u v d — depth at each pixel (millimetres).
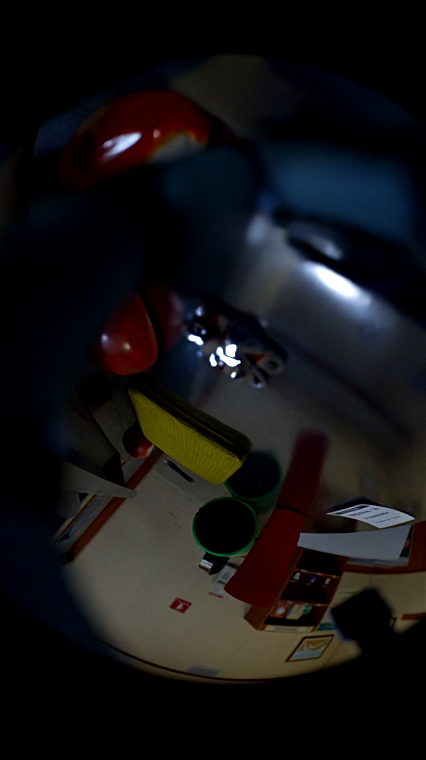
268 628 493
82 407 313
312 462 155
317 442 136
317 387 109
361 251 58
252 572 176
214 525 302
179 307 126
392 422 91
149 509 1288
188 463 285
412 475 100
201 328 120
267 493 256
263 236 75
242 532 282
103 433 417
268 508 312
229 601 824
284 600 736
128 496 472
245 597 136
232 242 83
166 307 132
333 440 126
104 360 130
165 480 1516
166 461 451
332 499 182
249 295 97
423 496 102
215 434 199
